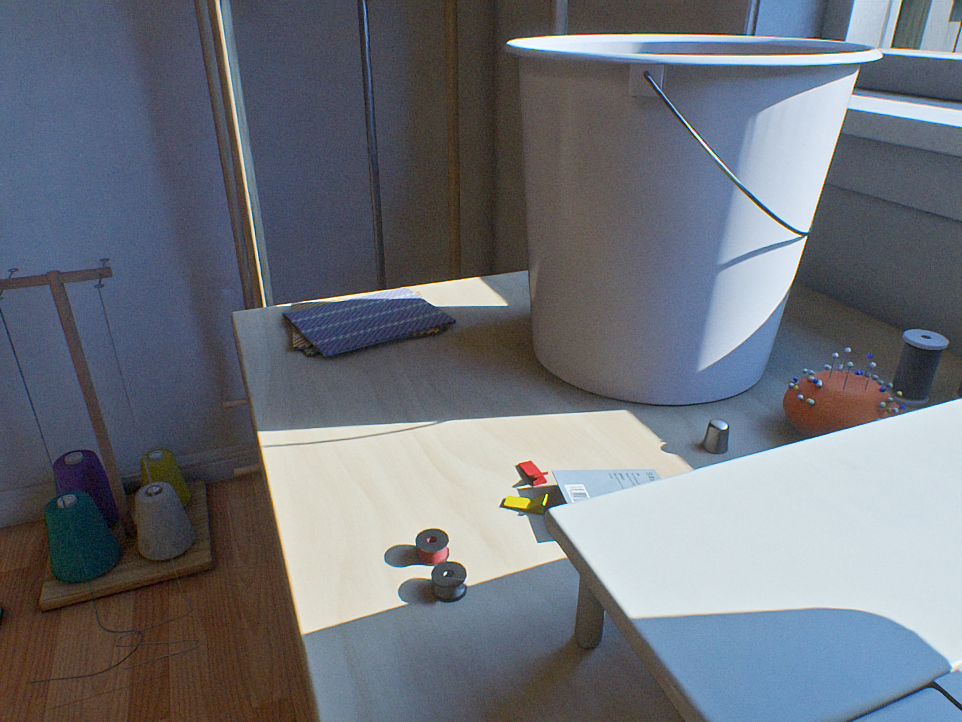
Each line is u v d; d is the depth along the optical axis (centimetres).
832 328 70.9
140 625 132.1
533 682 34.3
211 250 148.7
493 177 165.4
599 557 30.9
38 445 152.8
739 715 24.1
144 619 133.4
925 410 41.9
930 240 68.0
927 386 56.8
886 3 84.2
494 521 44.8
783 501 34.3
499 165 161.2
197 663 124.6
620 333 54.9
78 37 124.6
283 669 123.5
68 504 133.4
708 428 51.4
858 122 68.0
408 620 37.7
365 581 40.2
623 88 45.9
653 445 52.4
